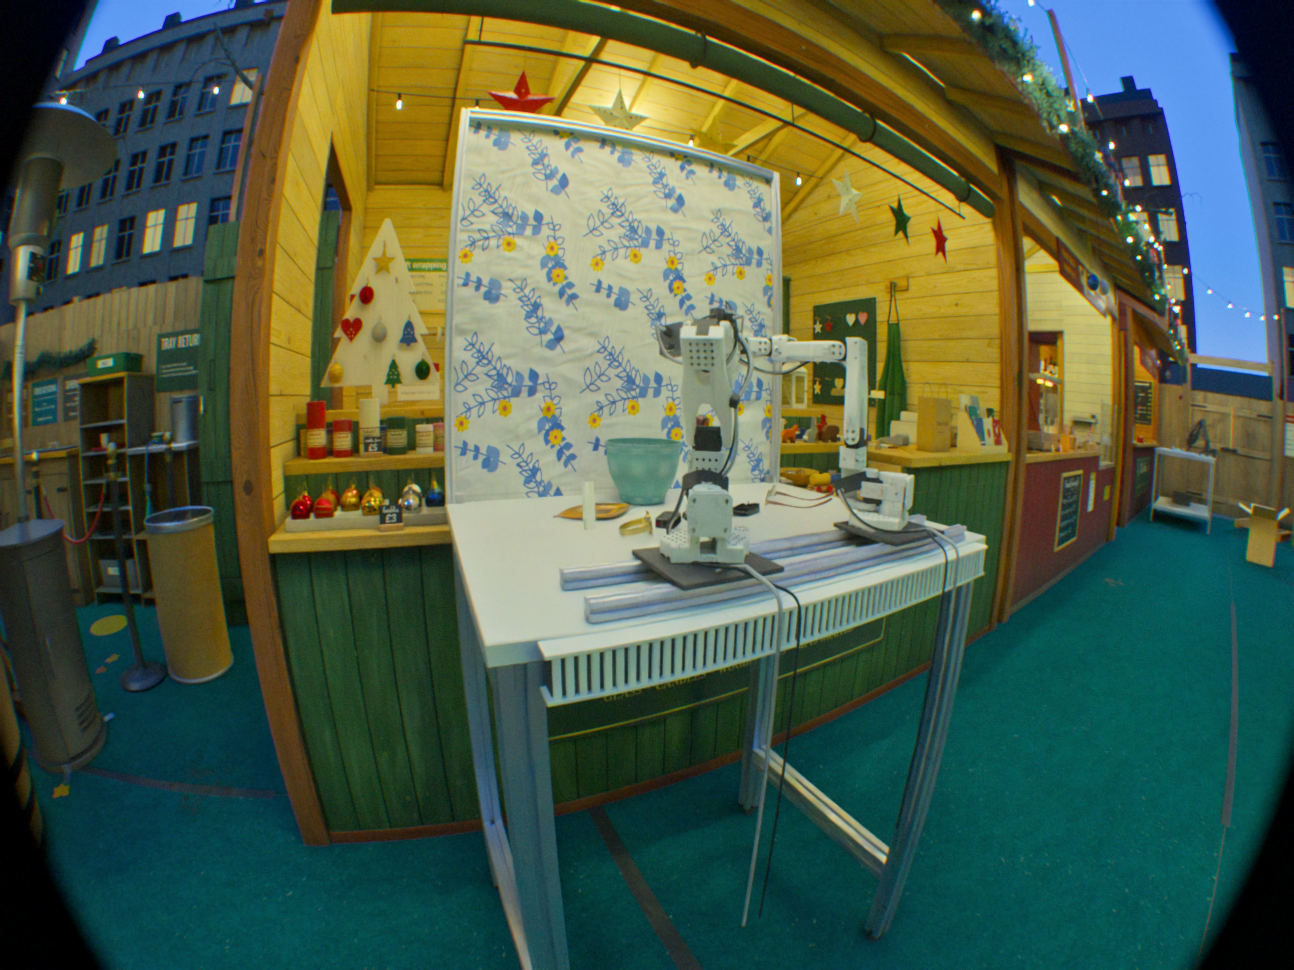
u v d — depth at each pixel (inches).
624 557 28.45
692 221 48.05
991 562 96.75
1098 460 140.22
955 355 109.07
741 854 50.39
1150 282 104.75
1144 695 59.26
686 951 37.95
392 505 45.60
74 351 75.92
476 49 90.46
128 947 15.54
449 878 43.96
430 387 129.47
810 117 124.16
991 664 85.68
